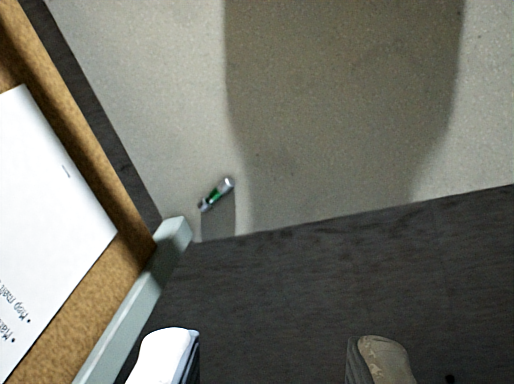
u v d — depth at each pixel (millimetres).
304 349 1859
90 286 356
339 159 431
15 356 280
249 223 495
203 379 2119
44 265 316
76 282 342
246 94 414
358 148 421
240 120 430
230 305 1805
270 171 453
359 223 1468
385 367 91
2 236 289
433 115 390
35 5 1289
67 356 320
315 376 1939
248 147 444
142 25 399
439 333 1658
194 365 102
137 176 1548
